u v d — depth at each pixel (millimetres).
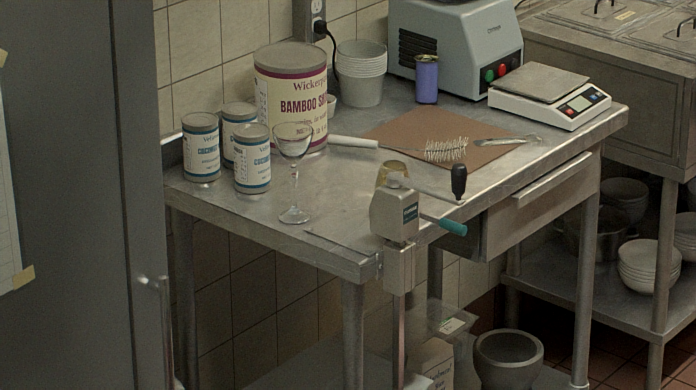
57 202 2067
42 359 2118
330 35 3529
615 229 4605
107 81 2085
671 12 4338
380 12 3775
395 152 3401
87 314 2167
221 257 3519
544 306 4821
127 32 2093
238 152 3153
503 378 3830
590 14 4293
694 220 4697
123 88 2113
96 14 2039
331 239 3020
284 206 3143
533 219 3486
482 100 3685
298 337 3838
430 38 3654
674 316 4374
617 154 4150
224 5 3315
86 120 2072
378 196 2951
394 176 2946
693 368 4552
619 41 4148
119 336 2231
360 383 3128
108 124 2107
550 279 4522
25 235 2035
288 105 3309
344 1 3649
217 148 3214
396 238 2959
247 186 3176
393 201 2933
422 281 4242
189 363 3401
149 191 2206
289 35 3516
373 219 2978
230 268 3555
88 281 2152
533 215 3481
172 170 3260
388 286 3020
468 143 3456
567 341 4646
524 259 4620
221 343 3597
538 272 4554
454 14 3595
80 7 2013
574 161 3538
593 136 3596
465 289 4442
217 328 3571
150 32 2128
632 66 4036
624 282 4454
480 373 3860
